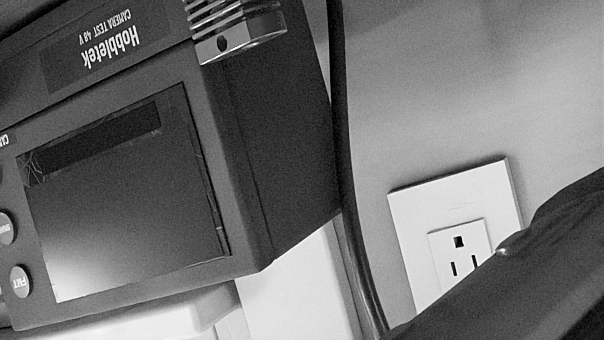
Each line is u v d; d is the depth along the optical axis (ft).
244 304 1.665
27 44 1.125
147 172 1.055
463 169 1.450
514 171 1.406
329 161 1.199
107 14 1.045
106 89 1.069
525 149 1.390
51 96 1.119
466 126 1.435
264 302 1.640
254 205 1.017
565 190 0.170
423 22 1.440
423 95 1.463
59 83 1.106
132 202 1.076
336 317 1.566
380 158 1.525
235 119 1.021
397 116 1.494
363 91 1.518
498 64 1.388
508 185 1.399
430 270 1.496
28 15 1.136
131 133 1.056
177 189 1.037
